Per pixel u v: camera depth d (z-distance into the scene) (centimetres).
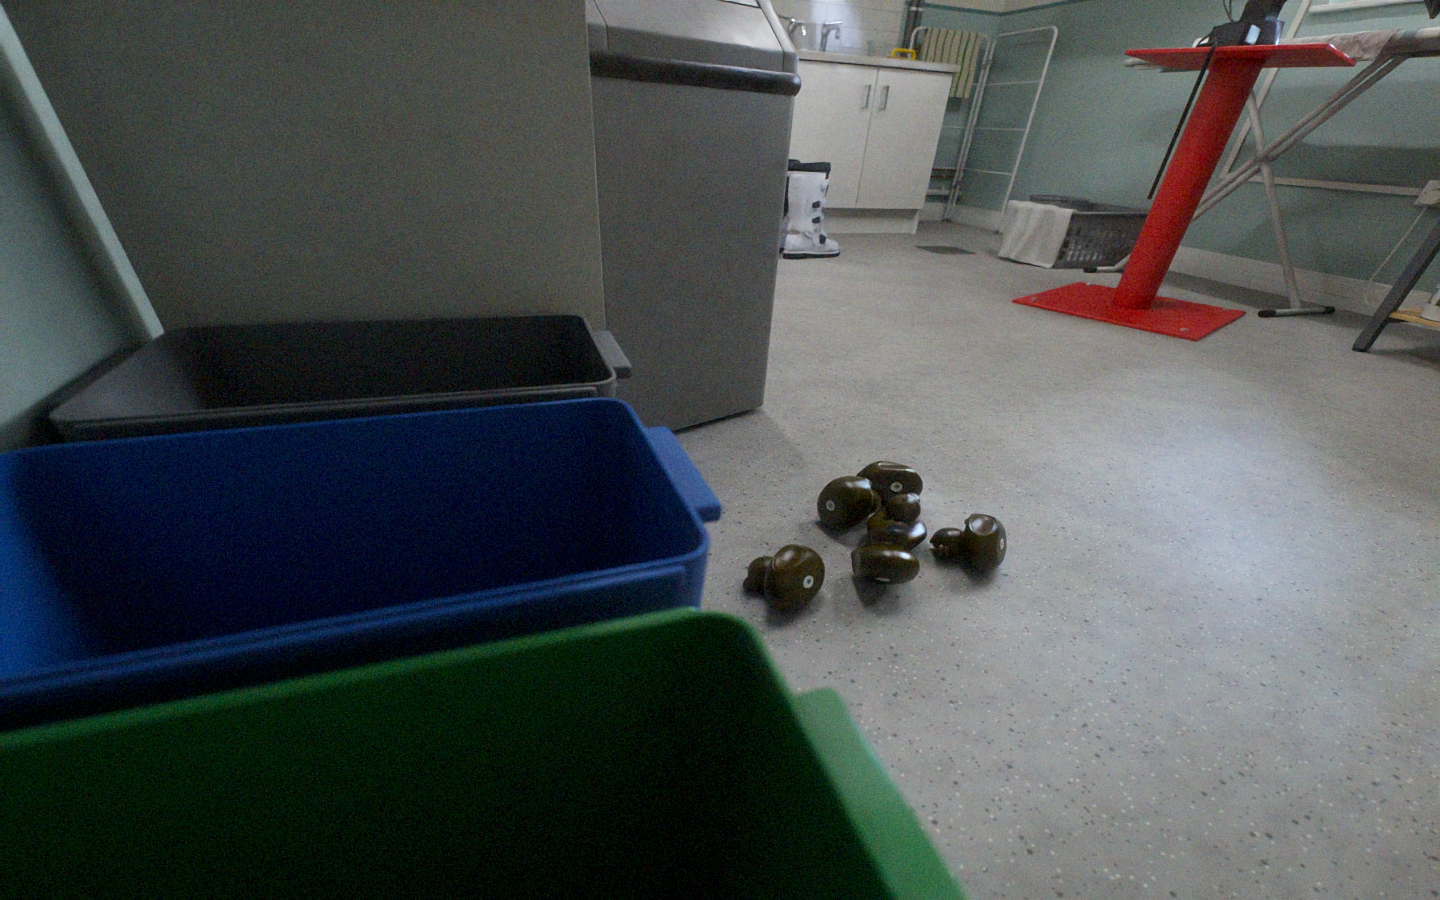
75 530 40.9
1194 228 271.1
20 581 37.0
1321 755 57.2
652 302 92.3
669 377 101.6
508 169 62.2
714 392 109.7
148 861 25.3
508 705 27.0
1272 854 48.9
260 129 54.7
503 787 29.9
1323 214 228.5
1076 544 85.6
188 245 57.8
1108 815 51.2
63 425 41.6
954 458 106.8
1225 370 156.8
